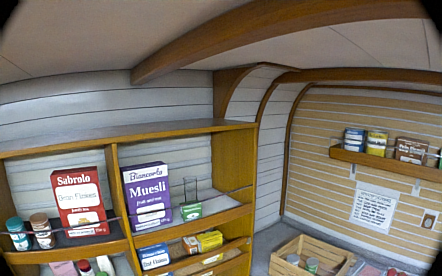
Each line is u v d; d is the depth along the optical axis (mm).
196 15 371
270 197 1649
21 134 691
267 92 1285
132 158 1027
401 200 924
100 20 323
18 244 480
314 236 1484
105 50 551
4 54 293
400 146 848
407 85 841
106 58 659
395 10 148
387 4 143
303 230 1574
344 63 764
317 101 1400
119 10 299
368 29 340
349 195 1247
